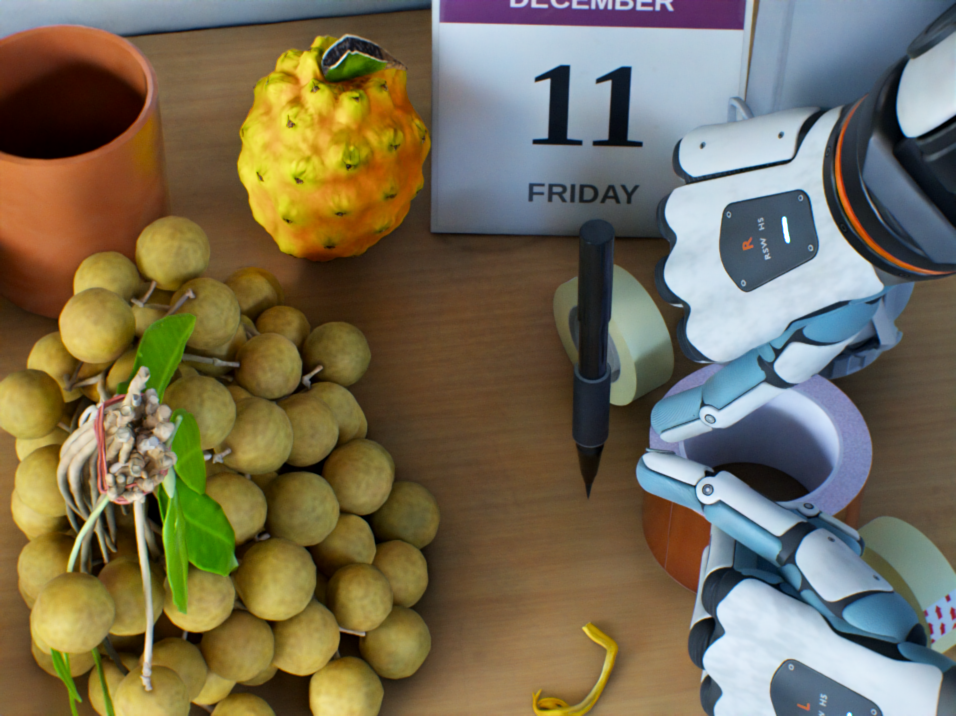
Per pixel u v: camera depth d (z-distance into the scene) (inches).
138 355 33.36
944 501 38.21
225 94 43.83
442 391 39.48
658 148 40.68
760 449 38.33
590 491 38.22
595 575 37.19
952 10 26.33
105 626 31.19
